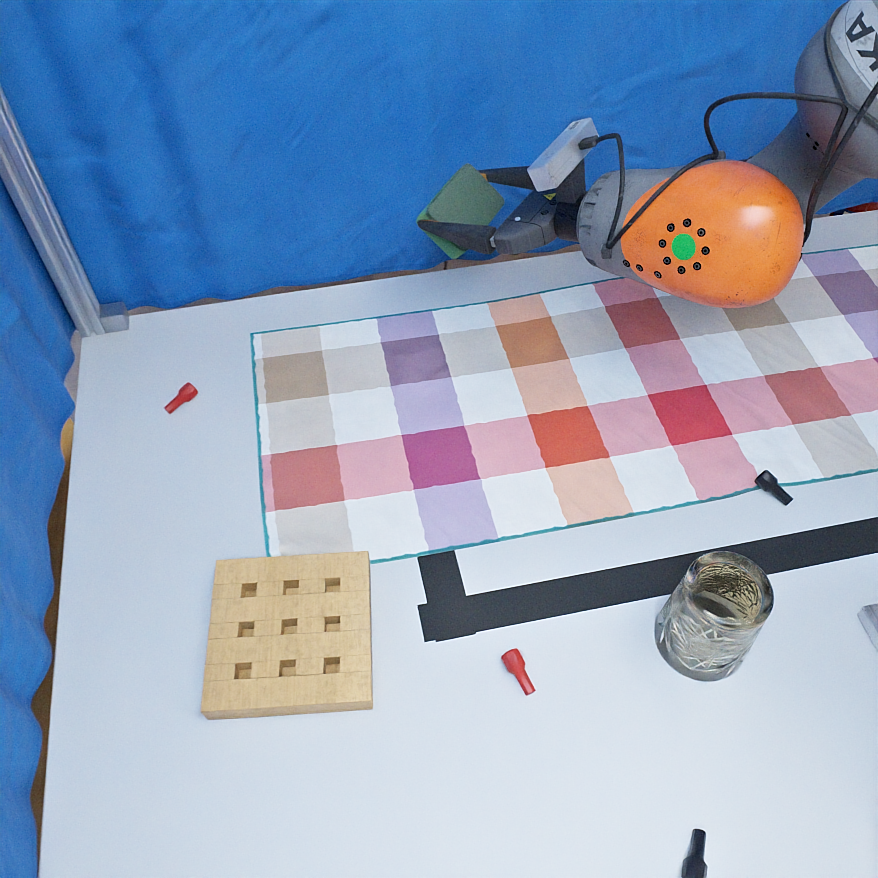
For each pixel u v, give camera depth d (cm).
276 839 66.5
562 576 81.0
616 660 75.7
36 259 92.7
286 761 70.3
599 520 84.9
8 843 61.5
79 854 65.8
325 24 81.2
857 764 69.7
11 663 69.7
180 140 87.2
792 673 74.7
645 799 68.2
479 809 67.8
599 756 70.4
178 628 77.9
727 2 88.0
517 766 69.9
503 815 67.5
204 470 89.2
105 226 94.6
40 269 93.6
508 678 74.7
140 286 102.4
